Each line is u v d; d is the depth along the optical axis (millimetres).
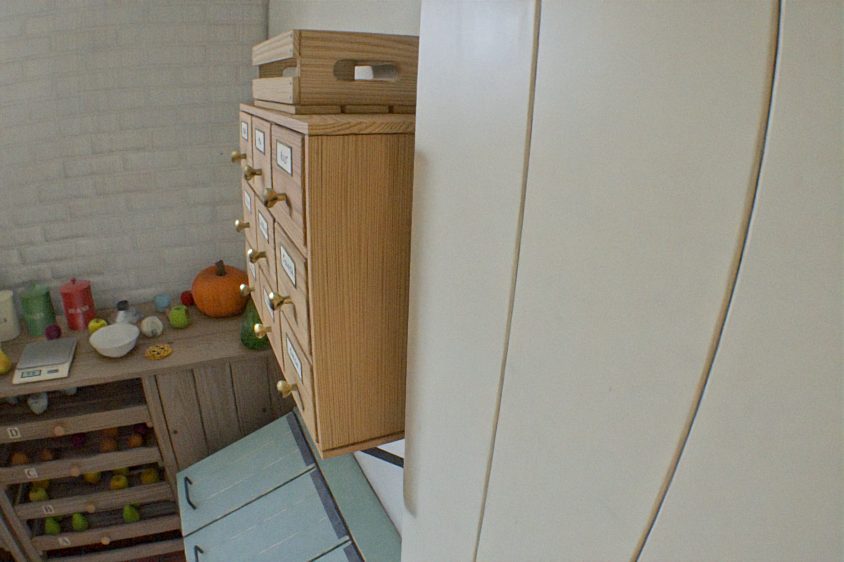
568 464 321
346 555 998
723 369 214
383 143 499
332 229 507
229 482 1270
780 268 184
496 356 378
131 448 1536
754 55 176
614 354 275
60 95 1450
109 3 1415
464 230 391
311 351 561
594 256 279
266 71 786
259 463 1305
